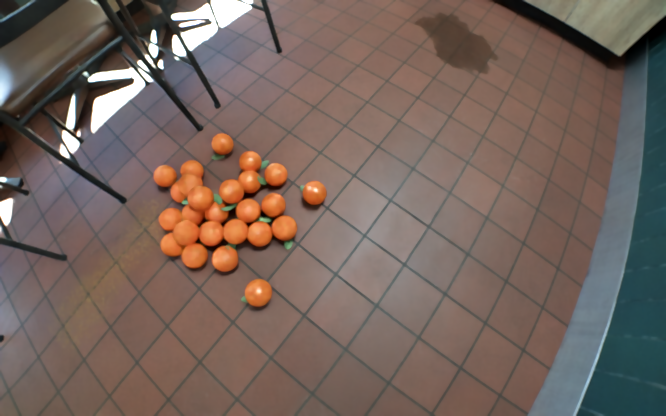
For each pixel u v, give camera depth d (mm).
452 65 1111
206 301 751
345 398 649
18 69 494
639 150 781
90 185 908
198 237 767
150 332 713
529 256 783
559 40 1219
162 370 672
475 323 714
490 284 755
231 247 763
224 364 683
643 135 794
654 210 601
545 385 622
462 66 1109
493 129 974
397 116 999
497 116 999
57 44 522
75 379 645
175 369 674
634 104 933
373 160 925
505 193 870
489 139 956
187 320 729
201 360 686
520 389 634
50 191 902
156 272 783
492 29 1227
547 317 708
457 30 1214
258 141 964
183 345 701
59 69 519
